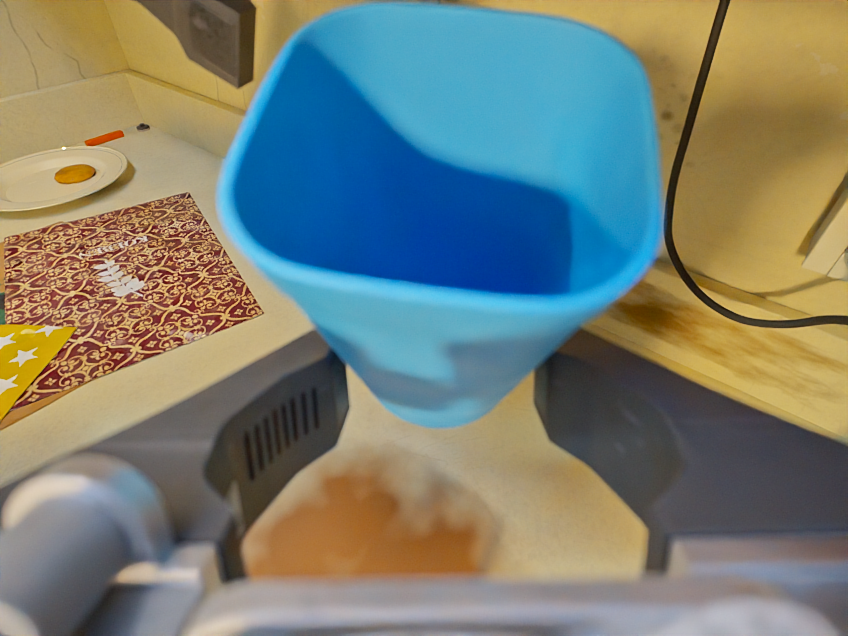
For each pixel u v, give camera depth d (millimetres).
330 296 62
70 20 840
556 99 96
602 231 83
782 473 64
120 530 51
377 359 87
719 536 55
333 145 102
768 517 56
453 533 367
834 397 421
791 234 392
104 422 438
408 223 135
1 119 806
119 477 52
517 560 353
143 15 811
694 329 470
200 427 82
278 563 349
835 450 68
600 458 102
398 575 344
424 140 112
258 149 74
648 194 66
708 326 459
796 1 316
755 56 345
